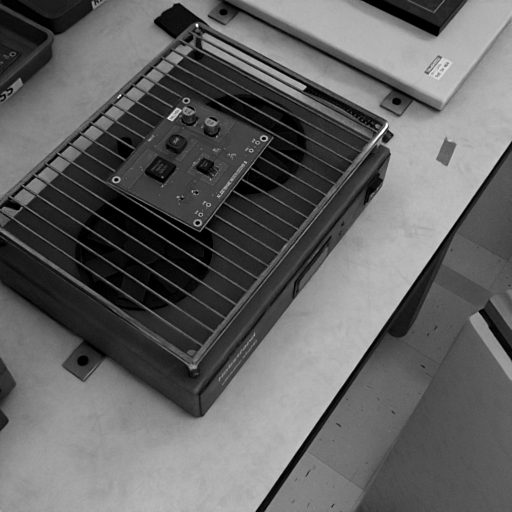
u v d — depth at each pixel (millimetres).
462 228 1737
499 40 772
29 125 698
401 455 1100
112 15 775
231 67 619
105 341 547
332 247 621
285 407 566
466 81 741
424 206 664
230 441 552
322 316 606
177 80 610
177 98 645
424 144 699
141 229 574
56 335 591
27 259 561
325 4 766
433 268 1327
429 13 745
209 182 557
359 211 636
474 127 711
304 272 579
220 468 542
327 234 583
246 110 640
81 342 589
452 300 1641
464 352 797
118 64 740
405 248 641
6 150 682
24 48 744
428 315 1620
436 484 1014
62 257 562
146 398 567
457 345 806
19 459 541
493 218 1754
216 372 522
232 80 658
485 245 1715
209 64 667
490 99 730
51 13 770
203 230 577
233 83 611
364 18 757
